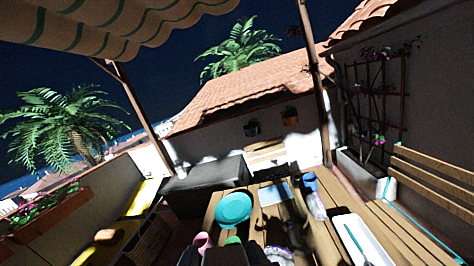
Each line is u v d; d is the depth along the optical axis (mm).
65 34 772
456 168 398
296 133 1708
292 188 724
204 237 544
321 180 700
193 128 1812
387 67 844
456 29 484
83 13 662
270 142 1245
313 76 1376
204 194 1469
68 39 806
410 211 909
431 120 673
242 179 1518
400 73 771
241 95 3845
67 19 737
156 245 1260
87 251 1193
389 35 747
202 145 1885
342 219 462
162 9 914
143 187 1891
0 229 833
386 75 869
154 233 1293
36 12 612
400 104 805
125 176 1921
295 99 1571
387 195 1014
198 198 1496
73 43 851
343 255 379
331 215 509
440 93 602
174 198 1539
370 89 1046
